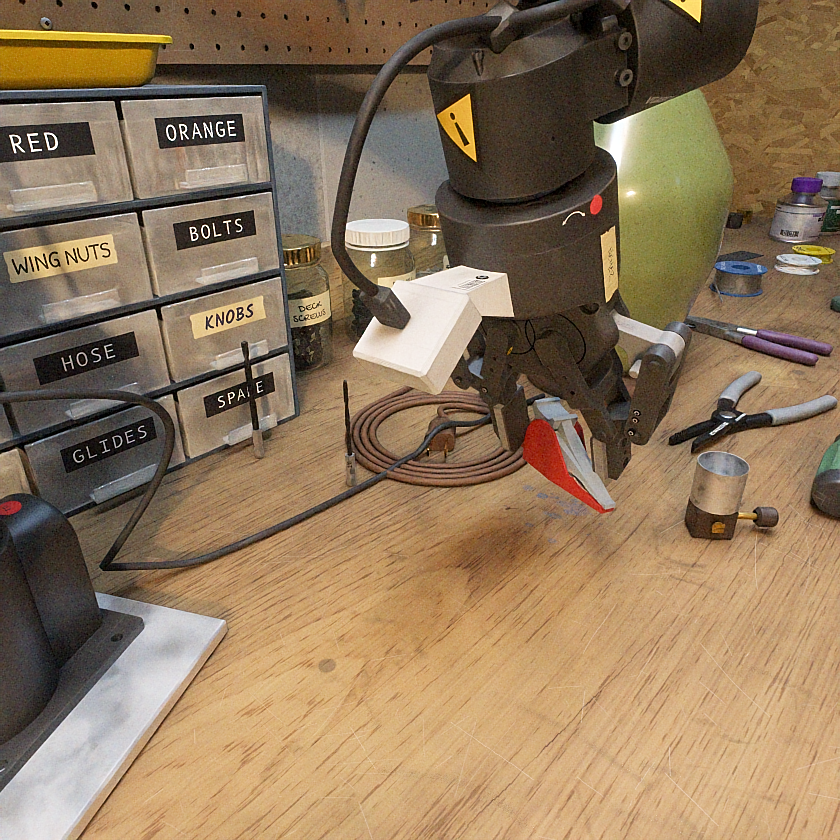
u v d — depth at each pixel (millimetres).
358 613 355
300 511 439
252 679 317
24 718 277
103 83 397
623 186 474
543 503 445
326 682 315
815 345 669
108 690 301
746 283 841
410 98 788
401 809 261
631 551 399
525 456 394
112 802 264
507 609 357
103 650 316
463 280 258
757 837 250
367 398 591
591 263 266
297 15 619
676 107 475
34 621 281
